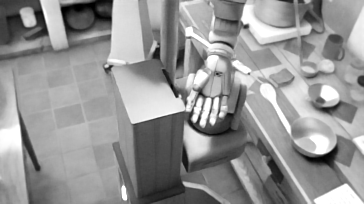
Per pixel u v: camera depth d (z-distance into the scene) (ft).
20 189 4.630
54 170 7.733
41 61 9.892
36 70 9.659
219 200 6.539
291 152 4.774
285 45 6.201
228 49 3.023
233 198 7.481
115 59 9.322
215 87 3.063
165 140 3.528
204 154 3.885
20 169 4.817
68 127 8.484
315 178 4.534
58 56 10.049
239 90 3.777
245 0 2.829
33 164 7.542
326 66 5.734
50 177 7.621
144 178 3.873
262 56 5.992
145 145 3.469
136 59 9.206
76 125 8.531
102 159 7.958
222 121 3.892
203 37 6.253
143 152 3.537
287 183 4.827
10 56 9.864
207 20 6.574
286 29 6.135
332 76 5.749
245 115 5.549
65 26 10.605
